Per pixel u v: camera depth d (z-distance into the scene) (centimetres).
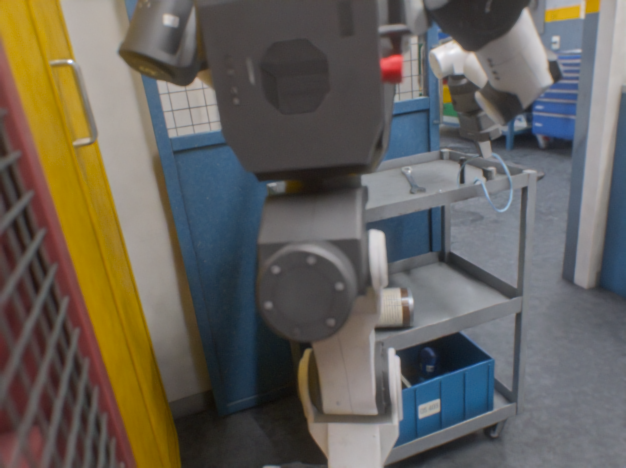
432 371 165.8
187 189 147.4
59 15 111.1
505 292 143.1
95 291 78.7
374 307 79.1
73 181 81.5
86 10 130.8
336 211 59.0
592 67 202.9
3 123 45.0
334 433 95.6
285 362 178.7
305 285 52.6
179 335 169.2
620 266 219.1
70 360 47.0
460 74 106.4
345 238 56.2
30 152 47.3
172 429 154.9
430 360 164.4
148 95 134.6
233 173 150.5
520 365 141.5
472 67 97.0
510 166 129.3
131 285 132.7
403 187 131.7
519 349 139.5
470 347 153.6
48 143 68.9
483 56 72.2
